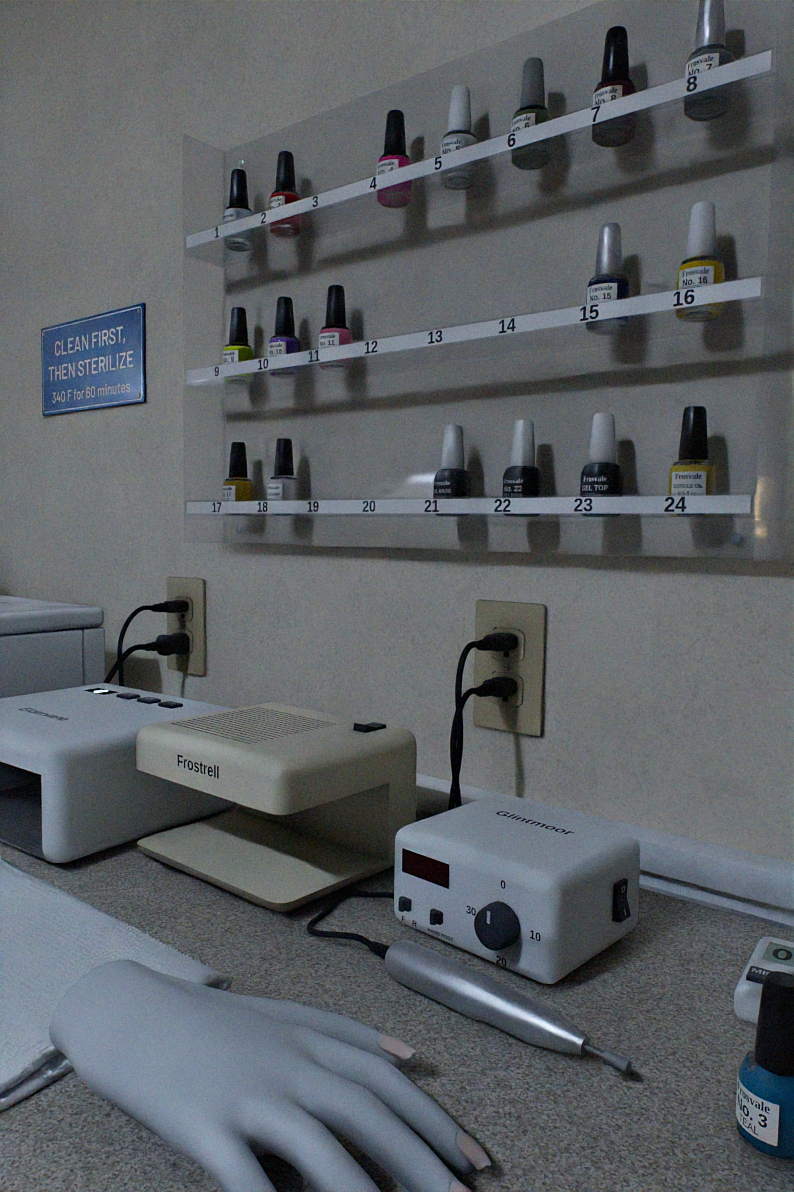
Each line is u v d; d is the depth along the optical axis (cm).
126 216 108.1
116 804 70.4
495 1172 36.4
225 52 95.3
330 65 85.8
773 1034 36.8
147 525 108.4
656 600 67.5
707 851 64.0
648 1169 36.7
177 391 103.4
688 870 64.0
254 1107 35.2
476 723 78.0
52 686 95.5
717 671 64.8
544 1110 40.3
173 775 65.6
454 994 47.6
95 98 111.0
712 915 61.2
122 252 109.0
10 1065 41.3
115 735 70.7
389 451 83.5
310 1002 49.2
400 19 80.2
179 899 62.5
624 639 69.3
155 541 107.6
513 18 72.8
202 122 98.3
